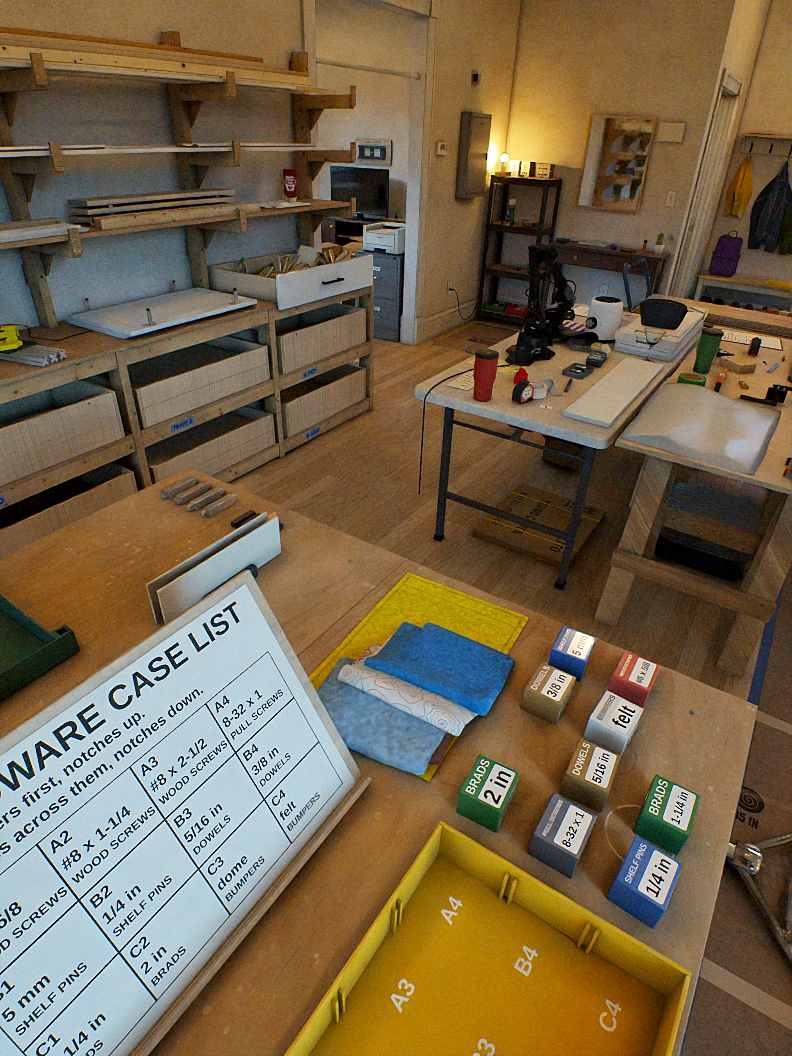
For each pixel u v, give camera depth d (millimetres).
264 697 696
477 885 678
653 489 2160
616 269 5121
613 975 603
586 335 2806
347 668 904
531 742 850
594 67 4797
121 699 580
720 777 808
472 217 5378
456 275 5486
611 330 2820
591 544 2788
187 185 2876
